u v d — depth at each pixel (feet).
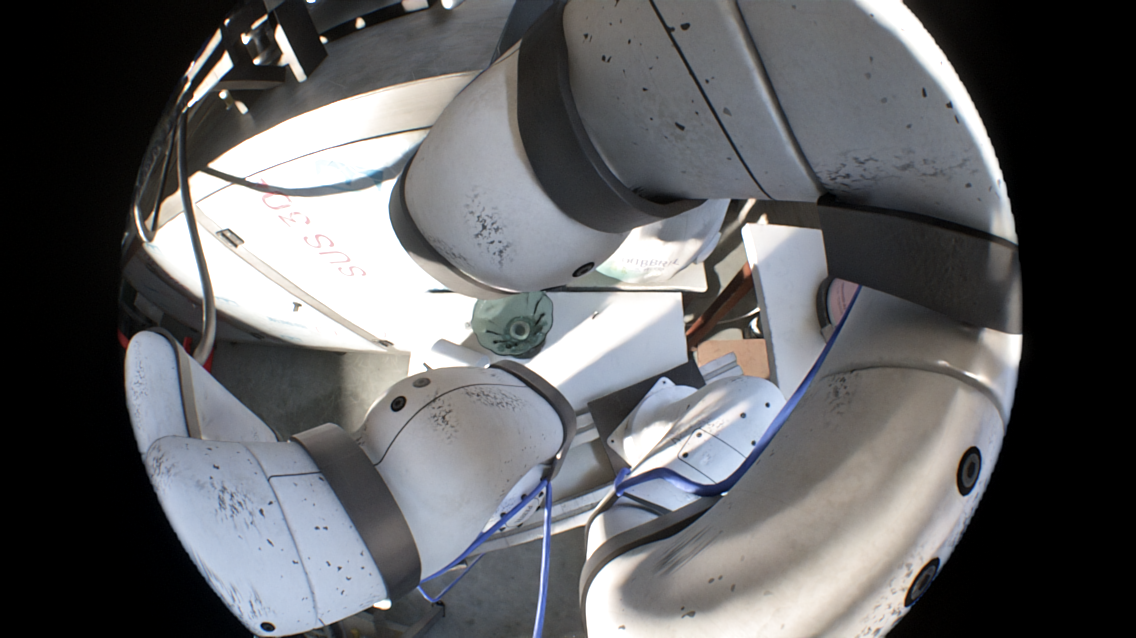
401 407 0.434
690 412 0.782
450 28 0.905
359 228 1.417
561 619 2.982
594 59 0.209
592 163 0.230
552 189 0.266
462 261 0.358
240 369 4.209
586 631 0.234
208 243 1.354
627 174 0.292
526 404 0.608
